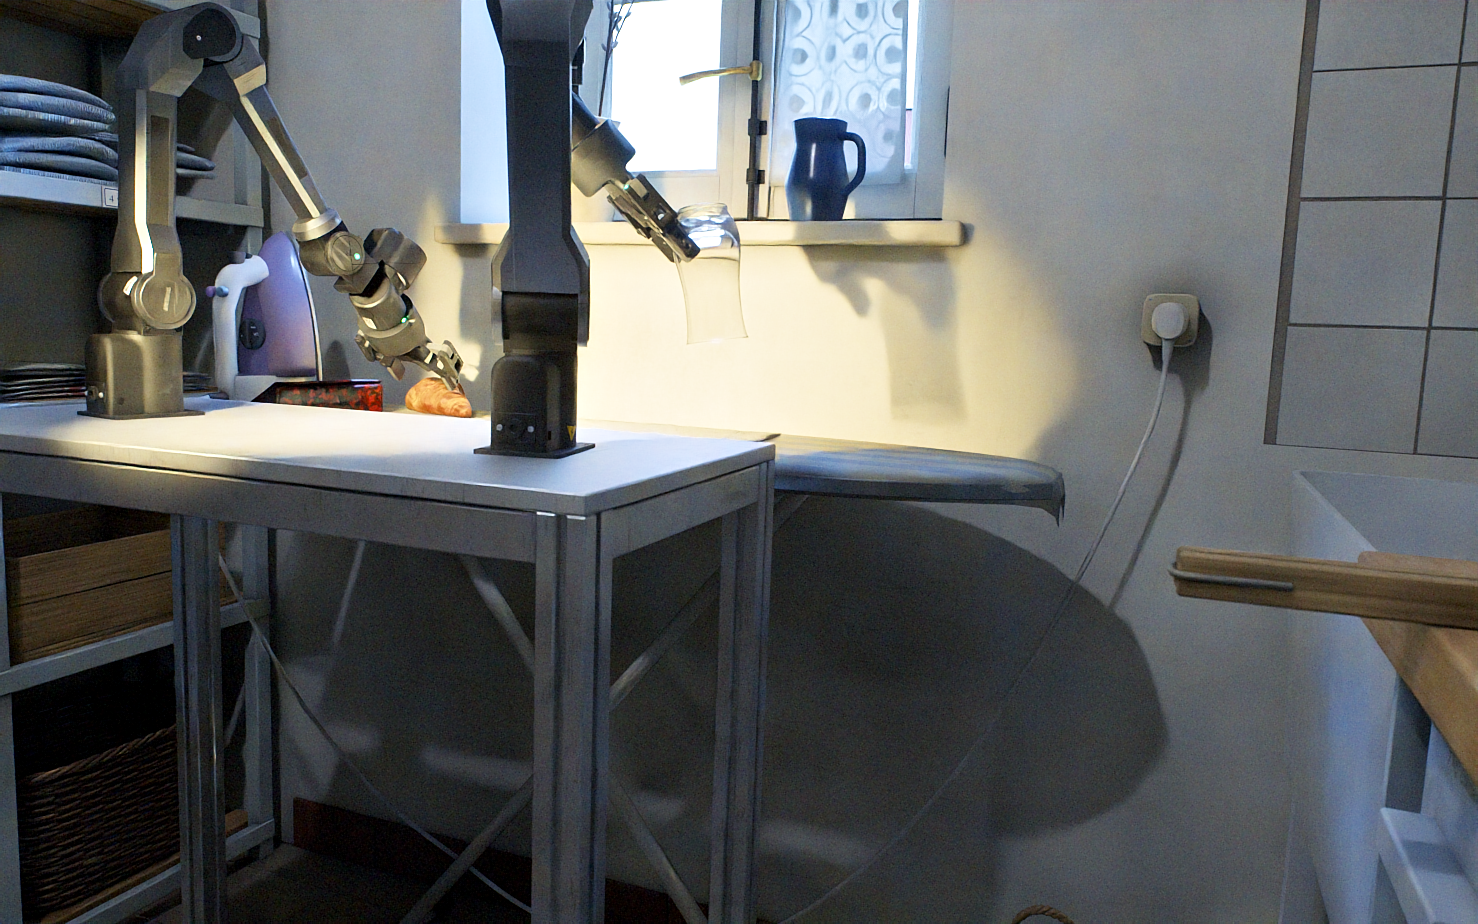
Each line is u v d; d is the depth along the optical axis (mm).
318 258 1257
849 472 1123
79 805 1660
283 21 1844
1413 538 1194
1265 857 1365
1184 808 1398
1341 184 1257
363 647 1918
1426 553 1190
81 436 920
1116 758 1425
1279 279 1294
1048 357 1406
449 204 1749
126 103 1072
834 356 1519
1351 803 794
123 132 1078
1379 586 485
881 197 1741
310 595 1956
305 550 1949
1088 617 1420
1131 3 1324
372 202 1810
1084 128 1360
